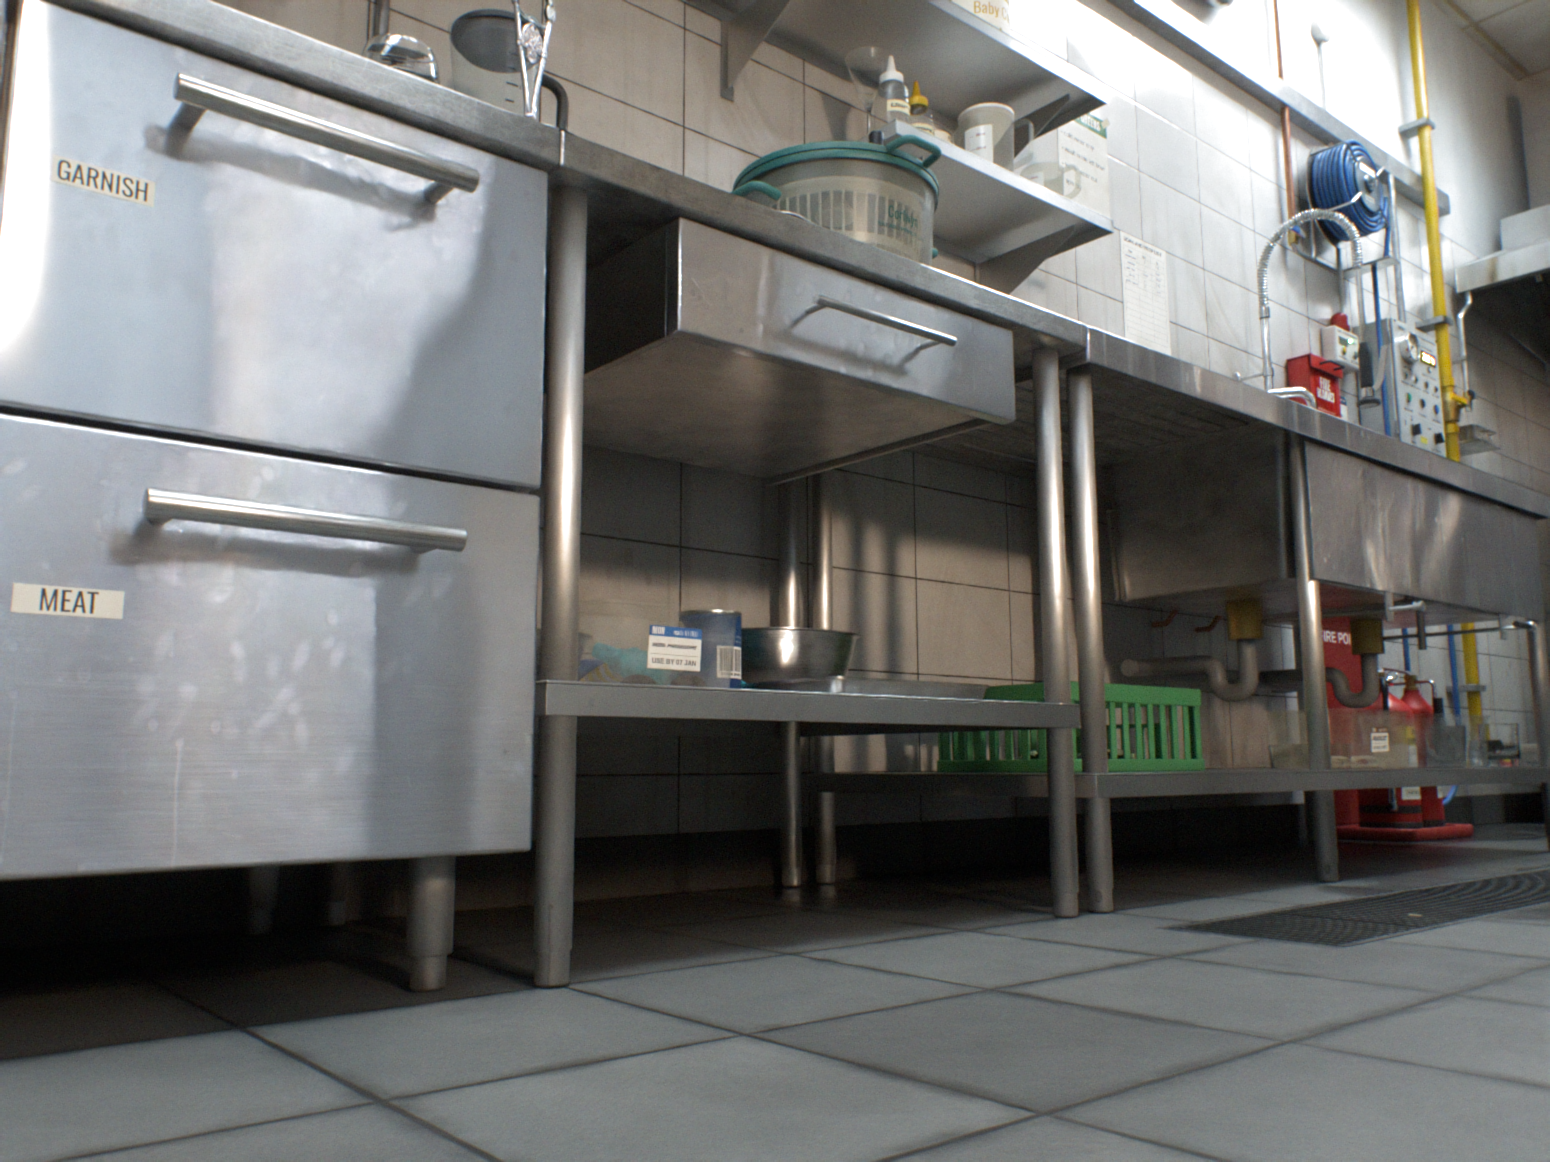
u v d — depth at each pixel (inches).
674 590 84.89
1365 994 44.96
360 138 42.34
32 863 35.69
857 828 92.86
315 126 41.36
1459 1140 27.58
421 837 43.29
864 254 60.88
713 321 54.70
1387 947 56.32
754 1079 33.26
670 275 54.29
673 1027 39.92
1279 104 150.66
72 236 38.32
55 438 37.36
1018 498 110.61
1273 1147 27.15
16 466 36.61
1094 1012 41.97
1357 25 172.03
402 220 45.59
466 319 46.81
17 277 37.21
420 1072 34.21
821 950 56.31
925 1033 38.83
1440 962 52.04
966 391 65.45
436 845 43.61
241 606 40.28
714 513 87.95
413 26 77.03
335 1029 39.88
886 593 98.28
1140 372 75.70
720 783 85.49
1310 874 93.18
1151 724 85.12
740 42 92.51
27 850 35.65
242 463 40.84
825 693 57.37
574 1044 37.55
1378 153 166.64
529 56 63.48
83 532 37.55
